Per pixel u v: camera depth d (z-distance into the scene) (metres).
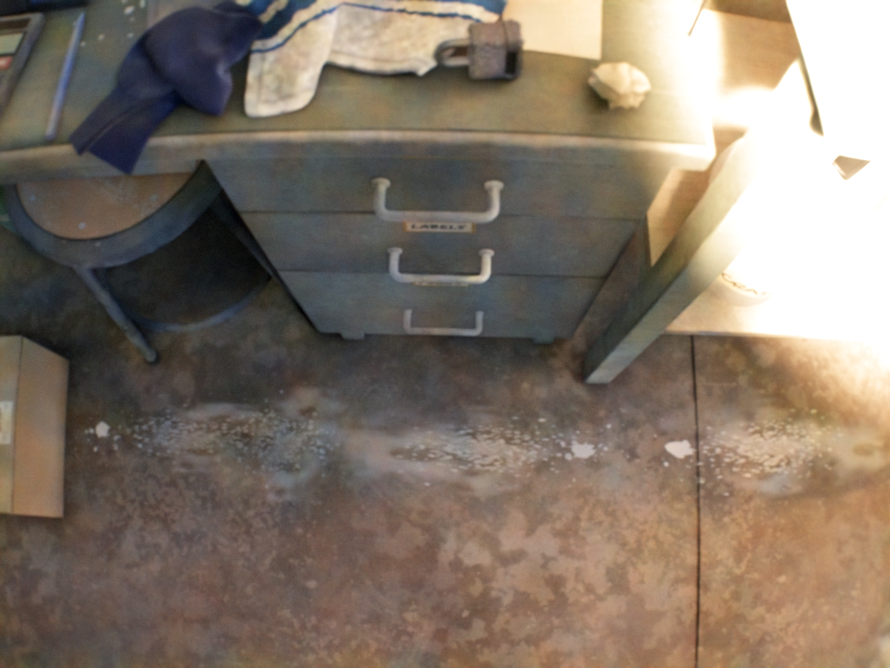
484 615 1.082
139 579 1.078
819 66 0.350
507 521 1.126
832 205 0.794
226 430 1.156
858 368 1.209
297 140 0.475
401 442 1.158
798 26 0.370
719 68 1.044
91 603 1.061
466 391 1.185
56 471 1.097
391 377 1.189
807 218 0.787
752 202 0.512
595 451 1.160
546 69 0.490
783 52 1.062
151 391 1.171
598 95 0.485
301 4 0.454
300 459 1.146
